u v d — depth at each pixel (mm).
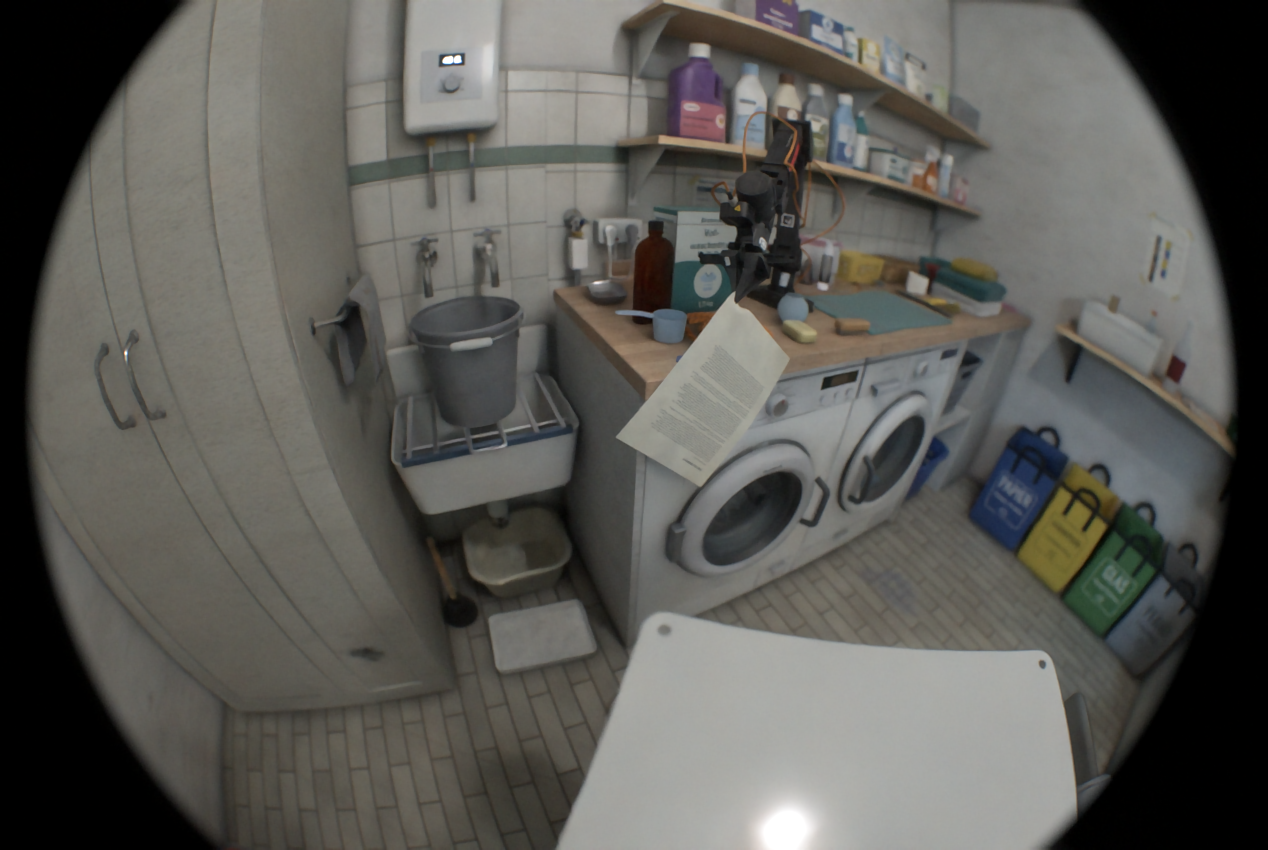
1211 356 536
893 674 289
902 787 198
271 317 439
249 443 499
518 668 1065
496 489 1050
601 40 889
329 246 687
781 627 1229
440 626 1127
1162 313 755
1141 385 909
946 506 1678
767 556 1252
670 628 347
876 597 1297
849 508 1275
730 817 203
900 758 220
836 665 306
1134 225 784
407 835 602
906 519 1625
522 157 987
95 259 240
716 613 1286
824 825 187
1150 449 878
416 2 588
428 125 768
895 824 173
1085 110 788
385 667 858
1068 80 789
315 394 555
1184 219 527
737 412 766
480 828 666
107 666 316
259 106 309
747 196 631
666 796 220
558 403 1224
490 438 1290
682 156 1151
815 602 1304
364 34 645
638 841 190
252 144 322
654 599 1104
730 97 993
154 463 410
